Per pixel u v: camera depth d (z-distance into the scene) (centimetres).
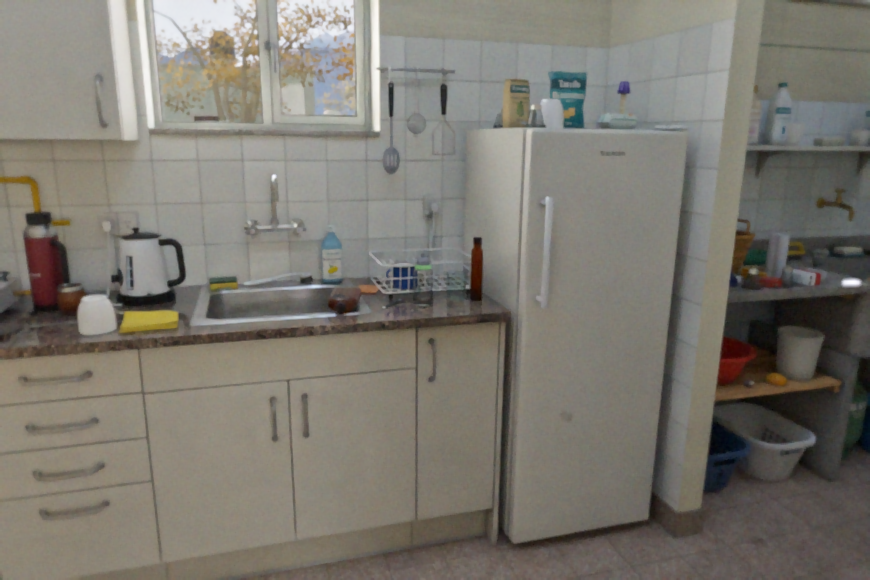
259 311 221.9
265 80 232.3
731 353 263.7
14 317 185.0
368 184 236.0
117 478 178.1
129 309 194.8
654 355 213.1
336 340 187.0
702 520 227.6
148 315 183.2
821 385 251.9
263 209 227.3
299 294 224.9
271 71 232.3
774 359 279.2
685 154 198.4
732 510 243.5
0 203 203.6
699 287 207.0
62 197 208.2
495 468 213.7
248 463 188.1
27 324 178.4
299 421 189.6
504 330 202.3
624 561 213.4
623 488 222.8
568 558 214.6
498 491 216.2
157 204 217.0
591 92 252.9
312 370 187.1
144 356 172.4
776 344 287.2
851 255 295.1
